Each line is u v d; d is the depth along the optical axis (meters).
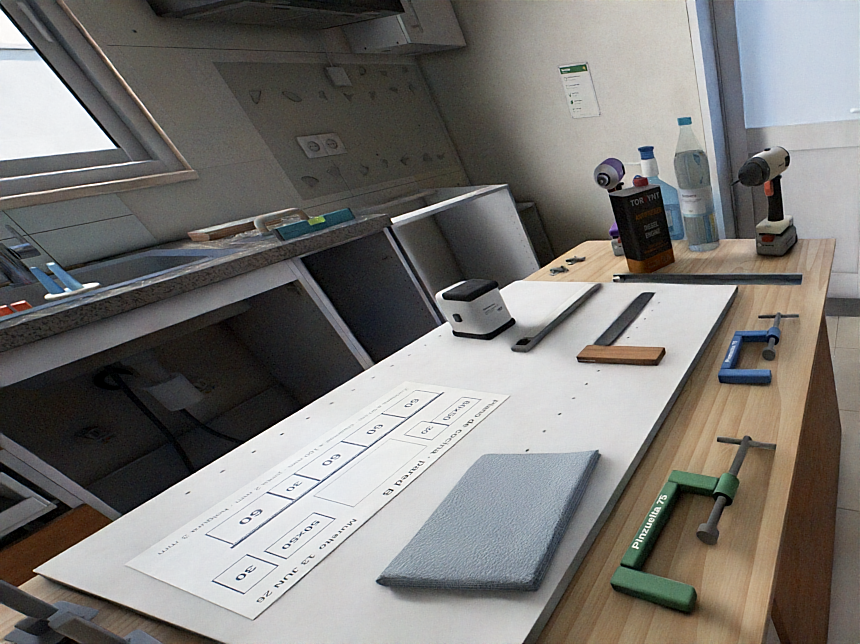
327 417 0.589
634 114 1.976
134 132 1.326
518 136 2.181
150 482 1.327
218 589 0.377
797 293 0.822
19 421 1.137
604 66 1.894
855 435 1.526
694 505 0.425
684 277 0.935
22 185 1.140
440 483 0.463
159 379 1.175
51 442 1.184
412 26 1.736
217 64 1.453
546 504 0.410
